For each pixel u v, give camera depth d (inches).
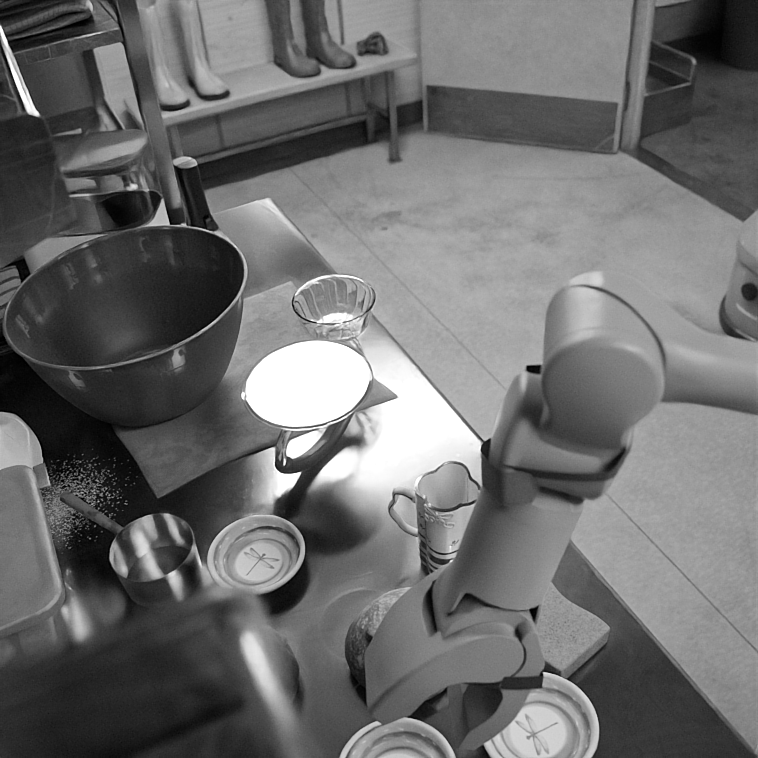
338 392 33.27
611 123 133.57
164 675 7.50
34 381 41.39
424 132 146.55
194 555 30.57
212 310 41.32
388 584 30.94
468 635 20.46
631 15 121.75
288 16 122.28
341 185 133.55
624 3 120.96
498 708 21.44
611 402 16.85
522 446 18.60
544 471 18.52
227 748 7.95
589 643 27.33
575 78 130.97
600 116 133.47
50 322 38.95
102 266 40.79
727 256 111.98
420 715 26.81
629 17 122.01
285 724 6.56
